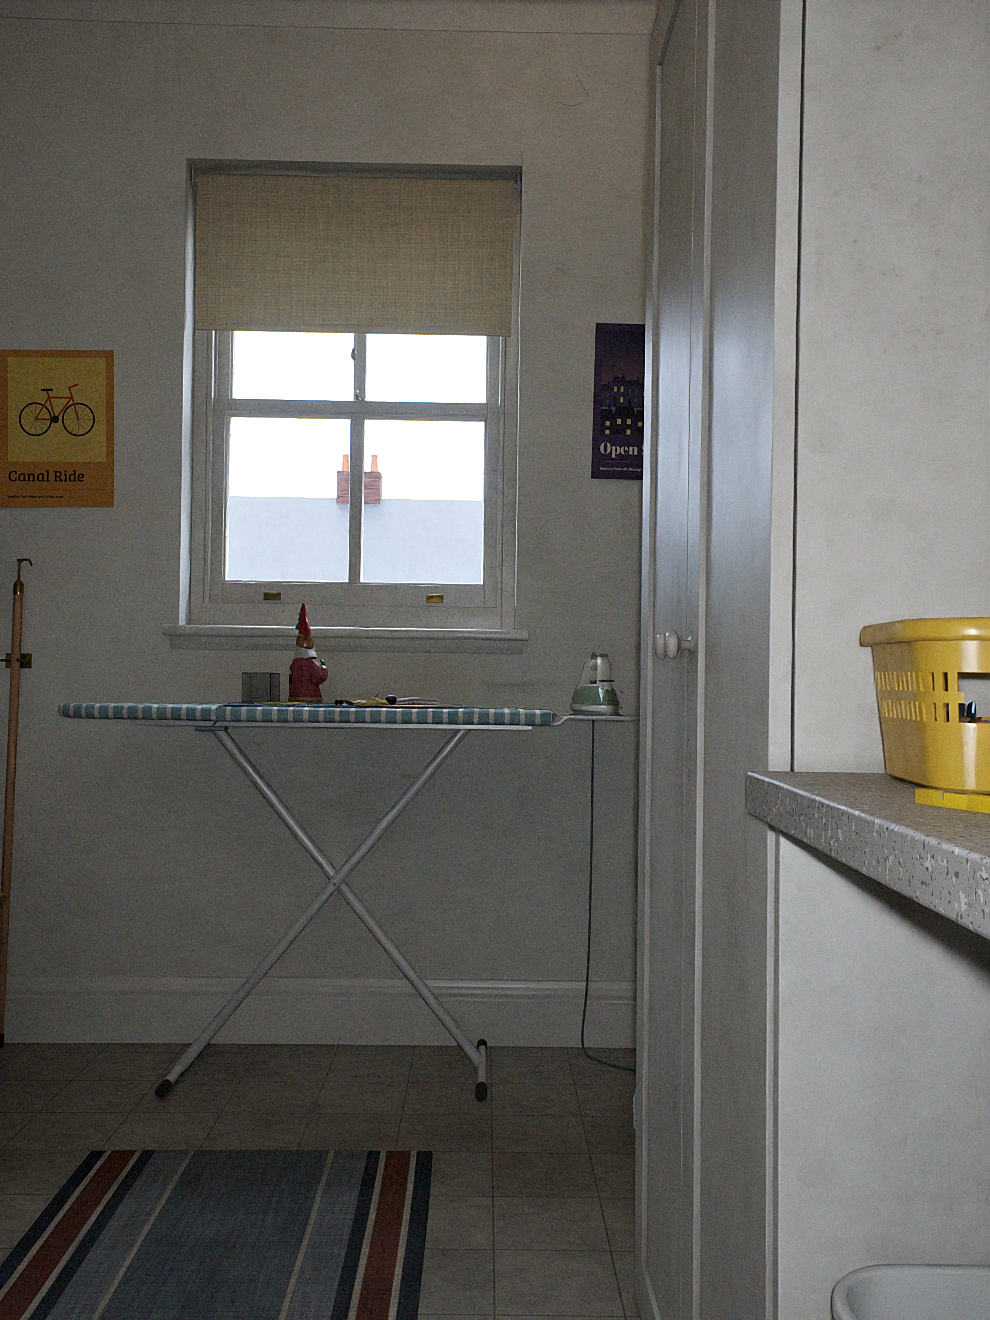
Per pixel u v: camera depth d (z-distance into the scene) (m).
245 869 3.103
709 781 1.324
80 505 3.107
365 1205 2.150
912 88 1.028
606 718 2.752
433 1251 1.992
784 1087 0.993
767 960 1.017
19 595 3.088
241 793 3.107
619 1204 2.177
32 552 3.113
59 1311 1.796
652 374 1.794
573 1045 3.081
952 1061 0.995
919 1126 0.994
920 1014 0.995
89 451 3.115
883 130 1.027
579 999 3.087
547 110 3.142
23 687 3.107
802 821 0.836
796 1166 0.992
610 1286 1.889
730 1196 1.192
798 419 1.023
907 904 0.997
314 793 3.108
